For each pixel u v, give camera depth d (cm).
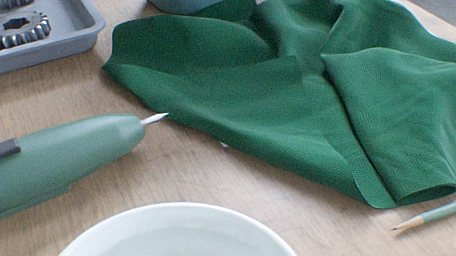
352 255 23.3
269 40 38.5
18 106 33.5
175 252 22.7
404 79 31.9
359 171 27.6
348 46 36.7
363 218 25.1
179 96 33.0
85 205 26.2
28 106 33.5
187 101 32.5
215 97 33.3
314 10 40.1
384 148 27.9
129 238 21.5
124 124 26.9
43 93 34.7
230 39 36.6
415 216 24.6
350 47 36.8
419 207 25.6
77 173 25.6
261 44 37.3
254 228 19.3
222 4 42.3
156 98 32.3
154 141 30.3
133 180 27.6
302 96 32.5
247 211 25.7
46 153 24.4
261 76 34.0
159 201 26.4
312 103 32.2
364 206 25.8
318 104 32.0
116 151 26.6
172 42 37.0
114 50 38.5
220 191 26.9
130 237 21.5
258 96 33.0
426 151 26.8
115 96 34.1
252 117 31.4
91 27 36.8
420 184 25.3
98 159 26.1
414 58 34.6
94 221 25.3
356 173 27.5
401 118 29.5
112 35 38.5
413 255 23.1
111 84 35.3
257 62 36.8
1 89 35.3
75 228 24.9
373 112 30.4
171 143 30.1
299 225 24.9
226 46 36.7
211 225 20.2
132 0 46.9
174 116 31.0
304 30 37.2
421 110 29.1
